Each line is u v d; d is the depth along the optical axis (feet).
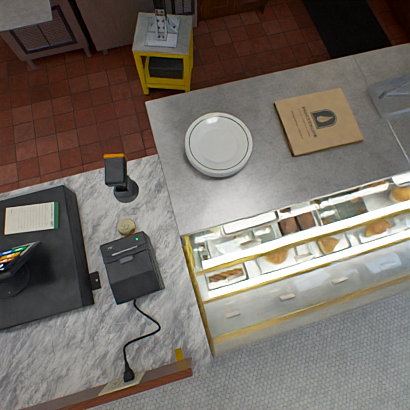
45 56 7.689
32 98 7.309
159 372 2.727
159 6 5.396
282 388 5.534
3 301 2.765
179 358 2.957
